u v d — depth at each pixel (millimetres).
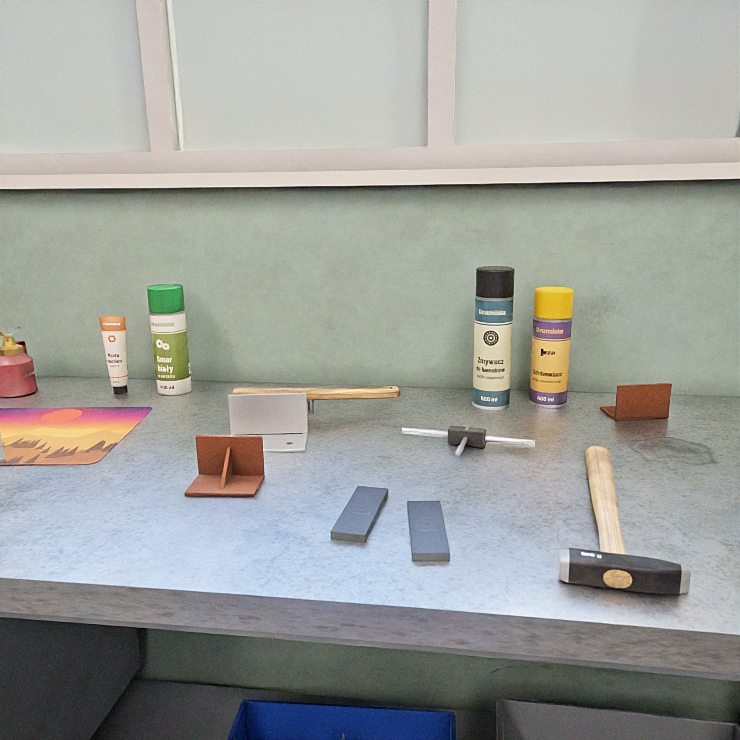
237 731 1249
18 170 1495
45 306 1394
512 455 980
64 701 1203
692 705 1410
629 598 644
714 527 773
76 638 1232
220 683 1575
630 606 632
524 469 932
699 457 965
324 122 1398
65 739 1210
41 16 1429
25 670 1095
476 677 1470
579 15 1282
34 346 1421
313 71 1376
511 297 1134
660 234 1185
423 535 742
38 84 1466
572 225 1202
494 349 1146
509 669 1452
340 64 1365
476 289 1147
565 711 1217
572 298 1144
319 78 1378
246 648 1539
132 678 1543
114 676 1369
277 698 1474
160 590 671
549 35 1297
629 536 755
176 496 867
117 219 1323
